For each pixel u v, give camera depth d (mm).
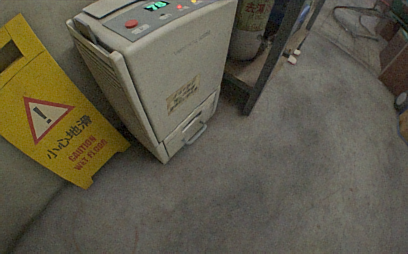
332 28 1405
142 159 678
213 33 355
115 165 656
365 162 721
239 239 557
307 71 999
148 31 233
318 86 944
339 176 682
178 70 345
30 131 315
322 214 600
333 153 738
